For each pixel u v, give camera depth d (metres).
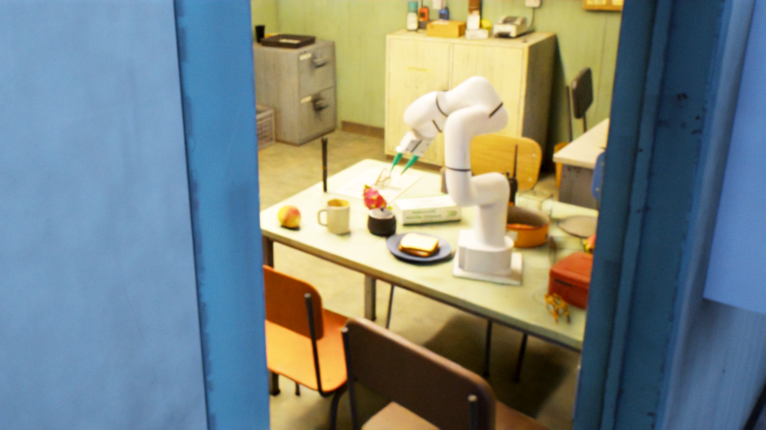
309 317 1.914
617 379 1.070
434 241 2.171
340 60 5.485
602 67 4.112
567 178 2.834
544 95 4.304
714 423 1.467
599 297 1.069
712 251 1.092
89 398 0.283
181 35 0.281
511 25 4.177
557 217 2.318
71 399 0.276
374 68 5.274
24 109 0.239
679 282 0.984
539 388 2.612
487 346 2.676
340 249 2.244
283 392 2.719
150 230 0.288
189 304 0.312
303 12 5.628
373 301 3.084
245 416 0.356
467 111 1.900
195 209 0.304
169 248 0.297
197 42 0.286
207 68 0.293
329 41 5.423
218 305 0.326
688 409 1.224
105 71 0.258
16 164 0.240
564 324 1.767
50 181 0.251
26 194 0.245
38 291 0.256
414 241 2.184
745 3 0.938
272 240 2.480
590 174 2.764
